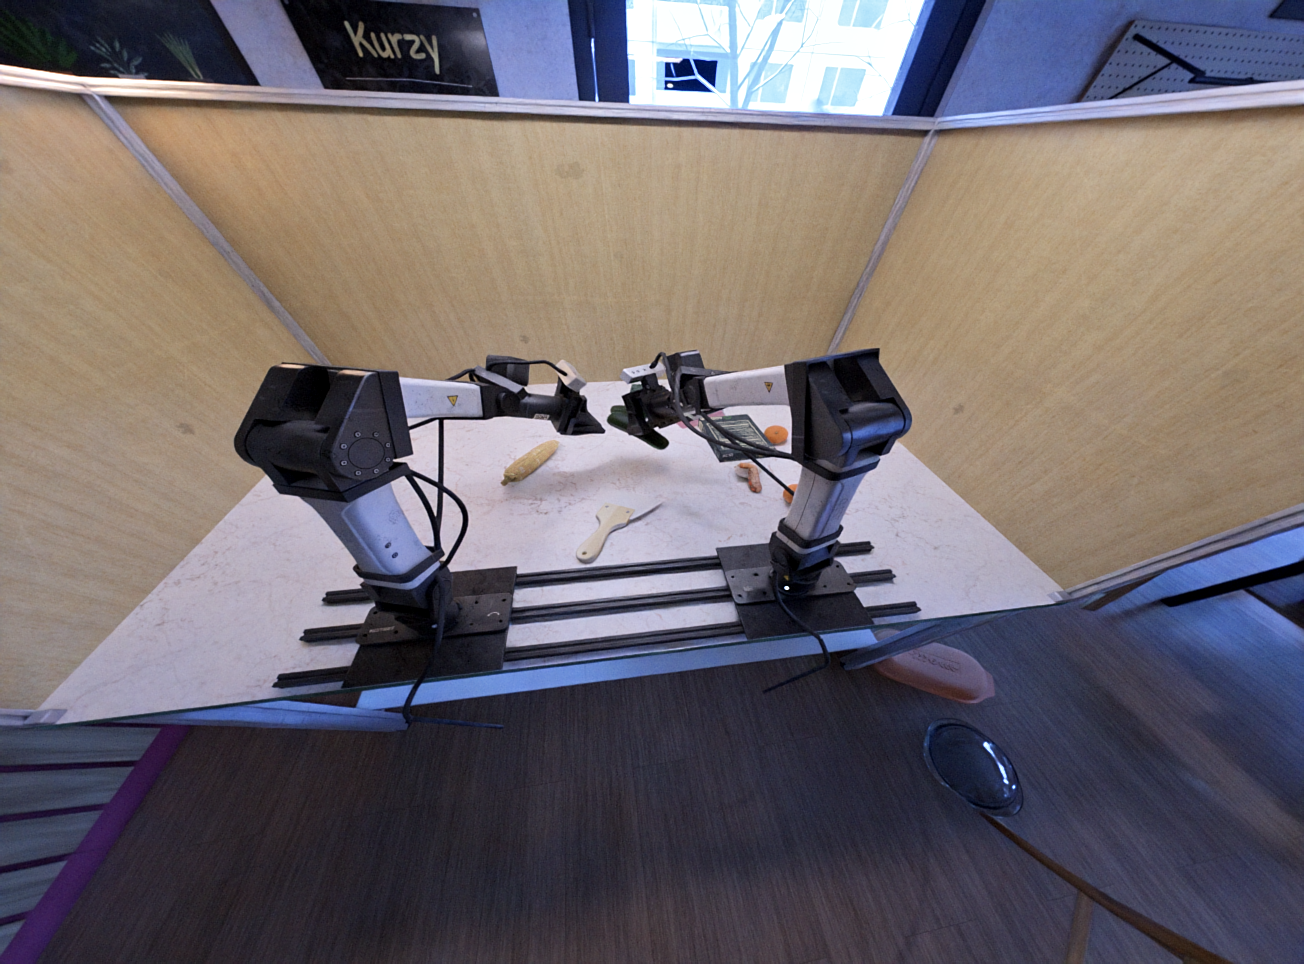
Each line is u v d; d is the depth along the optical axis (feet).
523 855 3.082
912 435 3.097
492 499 2.602
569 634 1.882
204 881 2.934
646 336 3.607
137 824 3.170
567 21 2.921
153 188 2.249
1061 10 3.235
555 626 1.913
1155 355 1.678
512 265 2.946
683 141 2.457
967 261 2.467
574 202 2.658
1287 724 3.946
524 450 3.039
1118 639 4.620
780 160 2.603
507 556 2.238
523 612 1.906
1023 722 3.904
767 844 3.164
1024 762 3.642
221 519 2.401
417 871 3.000
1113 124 1.721
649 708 3.925
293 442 1.016
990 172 2.262
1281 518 1.378
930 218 2.694
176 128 2.140
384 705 3.288
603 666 3.581
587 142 2.404
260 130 2.186
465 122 2.262
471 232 2.731
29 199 1.741
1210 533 1.583
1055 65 3.522
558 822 3.239
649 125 2.373
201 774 3.431
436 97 2.126
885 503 2.661
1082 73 3.596
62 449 1.748
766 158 2.584
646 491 2.700
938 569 2.237
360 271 2.851
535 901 2.894
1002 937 2.811
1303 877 3.087
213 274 2.542
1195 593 4.723
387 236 2.689
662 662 3.621
